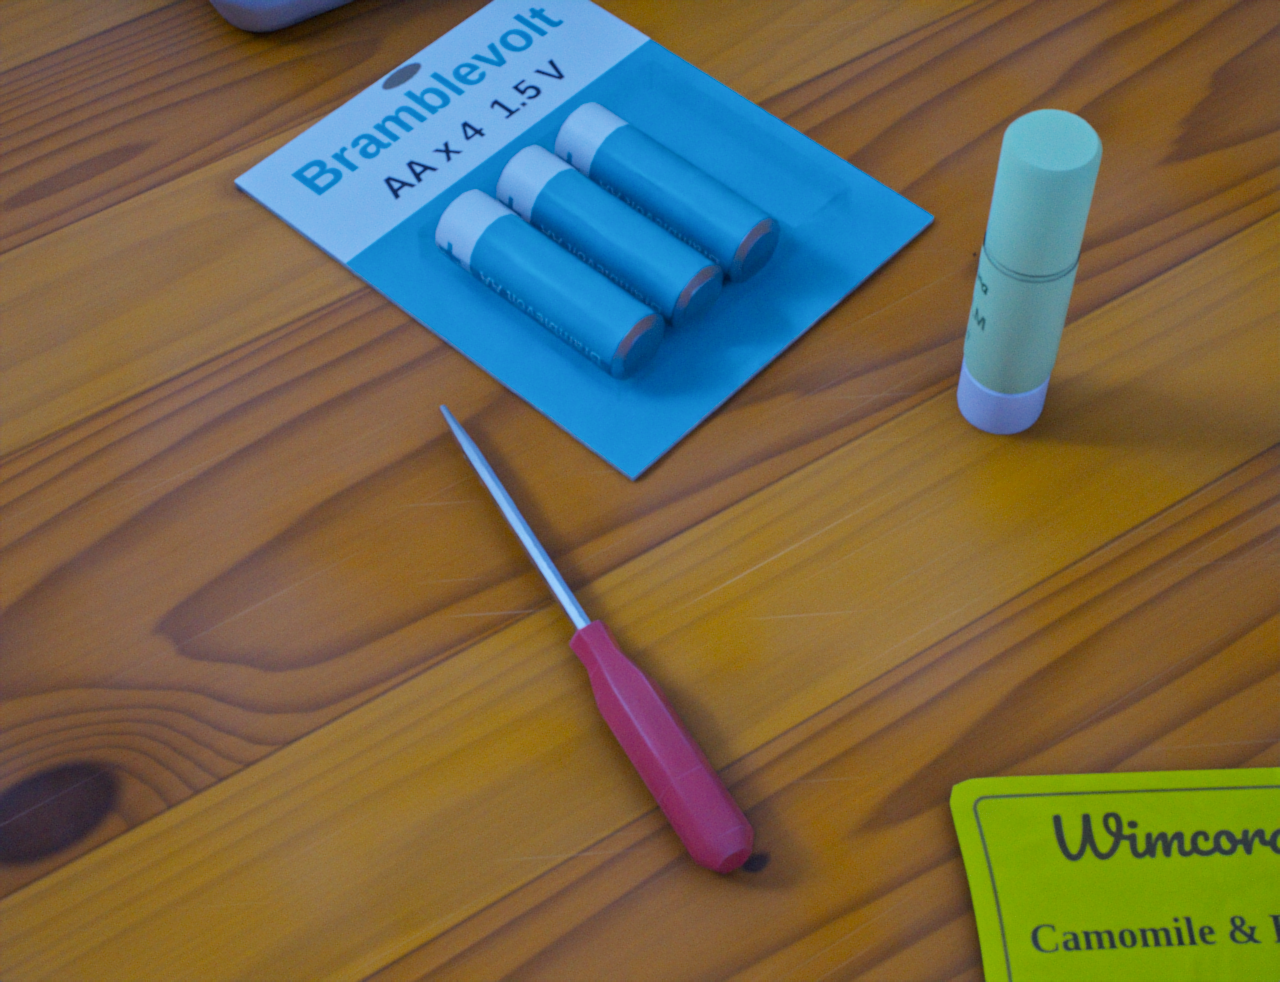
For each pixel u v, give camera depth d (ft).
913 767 1.167
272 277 1.384
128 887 1.126
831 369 1.336
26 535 1.262
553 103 1.473
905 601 1.232
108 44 1.517
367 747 1.176
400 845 1.140
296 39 1.520
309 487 1.282
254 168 1.436
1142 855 1.118
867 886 1.124
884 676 1.201
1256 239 1.400
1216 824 1.131
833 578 1.241
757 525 1.264
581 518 1.268
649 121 1.462
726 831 1.109
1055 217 1.154
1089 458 1.293
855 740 1.177
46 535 1.262
